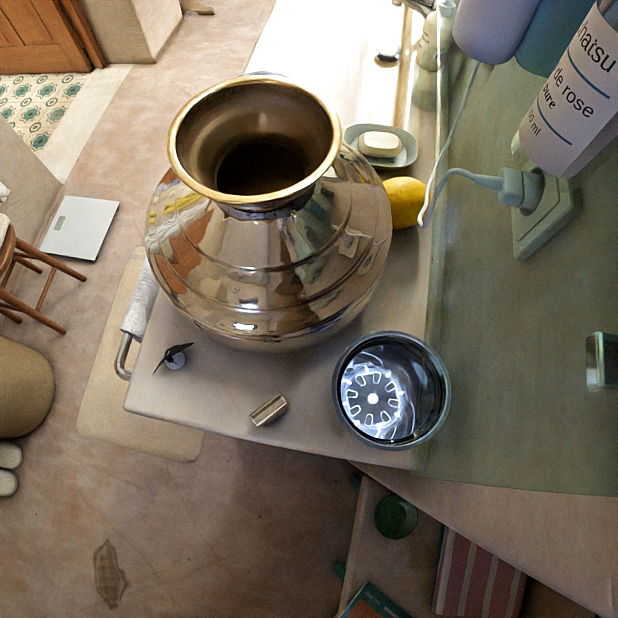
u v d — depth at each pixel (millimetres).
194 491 1200
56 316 1405
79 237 1496
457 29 197
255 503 1191
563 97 128
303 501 1194
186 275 346
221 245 328
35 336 1376
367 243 361
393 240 536
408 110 625
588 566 150
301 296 341
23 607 1038
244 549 1140
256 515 1178
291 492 1204
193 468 1226
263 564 1125
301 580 1108
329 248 341
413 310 500
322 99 295
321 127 309
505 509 243
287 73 692
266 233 323
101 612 1051
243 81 304
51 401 1275
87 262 1485
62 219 1527
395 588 730
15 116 1800
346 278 354
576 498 175
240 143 343
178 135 287
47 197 1538
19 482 1188
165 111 1771
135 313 561
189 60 1909
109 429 1257
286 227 325
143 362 475
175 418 452
